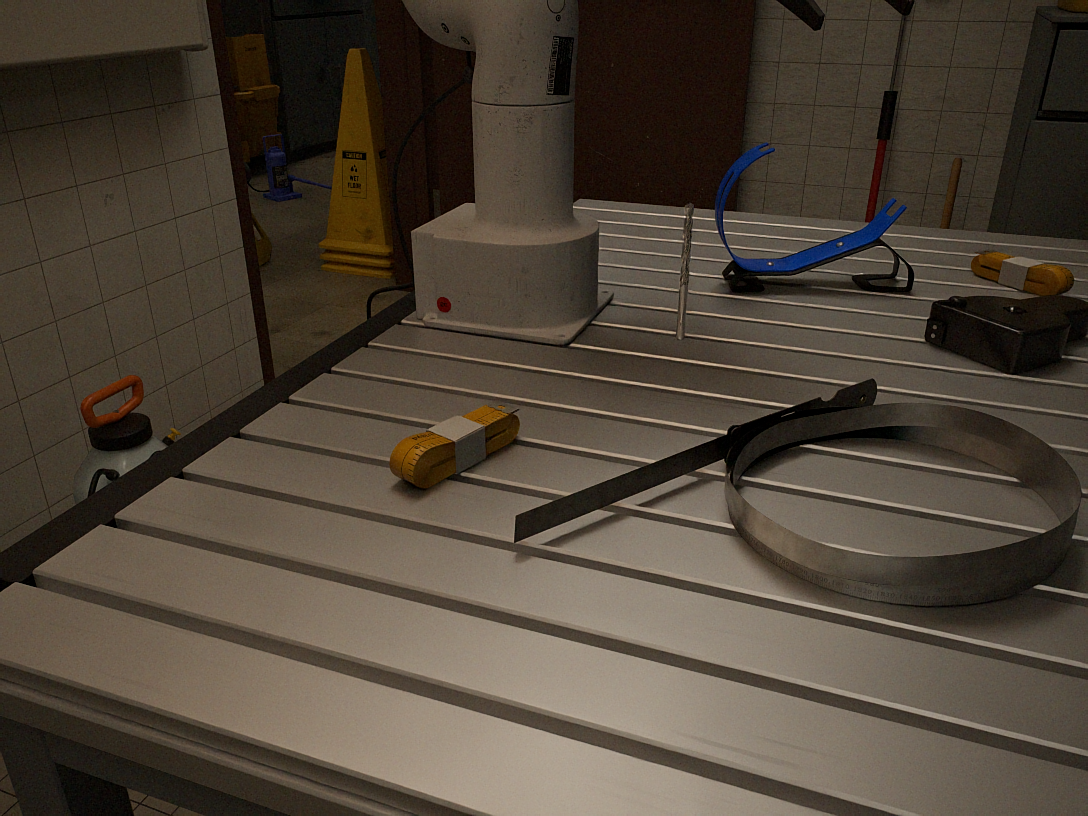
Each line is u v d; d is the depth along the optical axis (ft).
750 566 1.477
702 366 2.239
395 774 1.100
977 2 7.466
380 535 1.559
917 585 1.365
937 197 8.165
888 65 7.887
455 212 2.580
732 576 1.453
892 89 7.799
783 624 1.348
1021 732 1.160
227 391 6.793
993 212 7.826
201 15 5.637
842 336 2.387
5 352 5.033
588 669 1.262
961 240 3.213
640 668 1.264
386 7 8.897
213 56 6.120
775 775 1.100
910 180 8.191
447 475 1.731
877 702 1.211
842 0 7.818
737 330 2.428
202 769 1.191
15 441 5.183
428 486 1.697
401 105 9.261
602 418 1.994
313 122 16.997
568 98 2.260
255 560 1.535
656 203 8.584
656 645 1.308
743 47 7.772
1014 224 6.685
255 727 1.168
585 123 8.502
